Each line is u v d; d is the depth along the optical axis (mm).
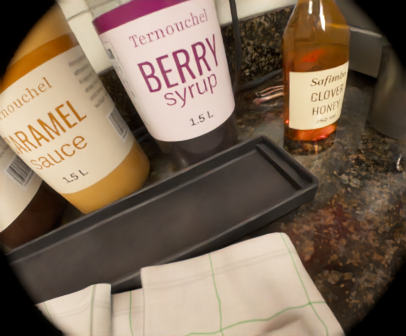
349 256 114
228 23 273
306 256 122
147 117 172
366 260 108
